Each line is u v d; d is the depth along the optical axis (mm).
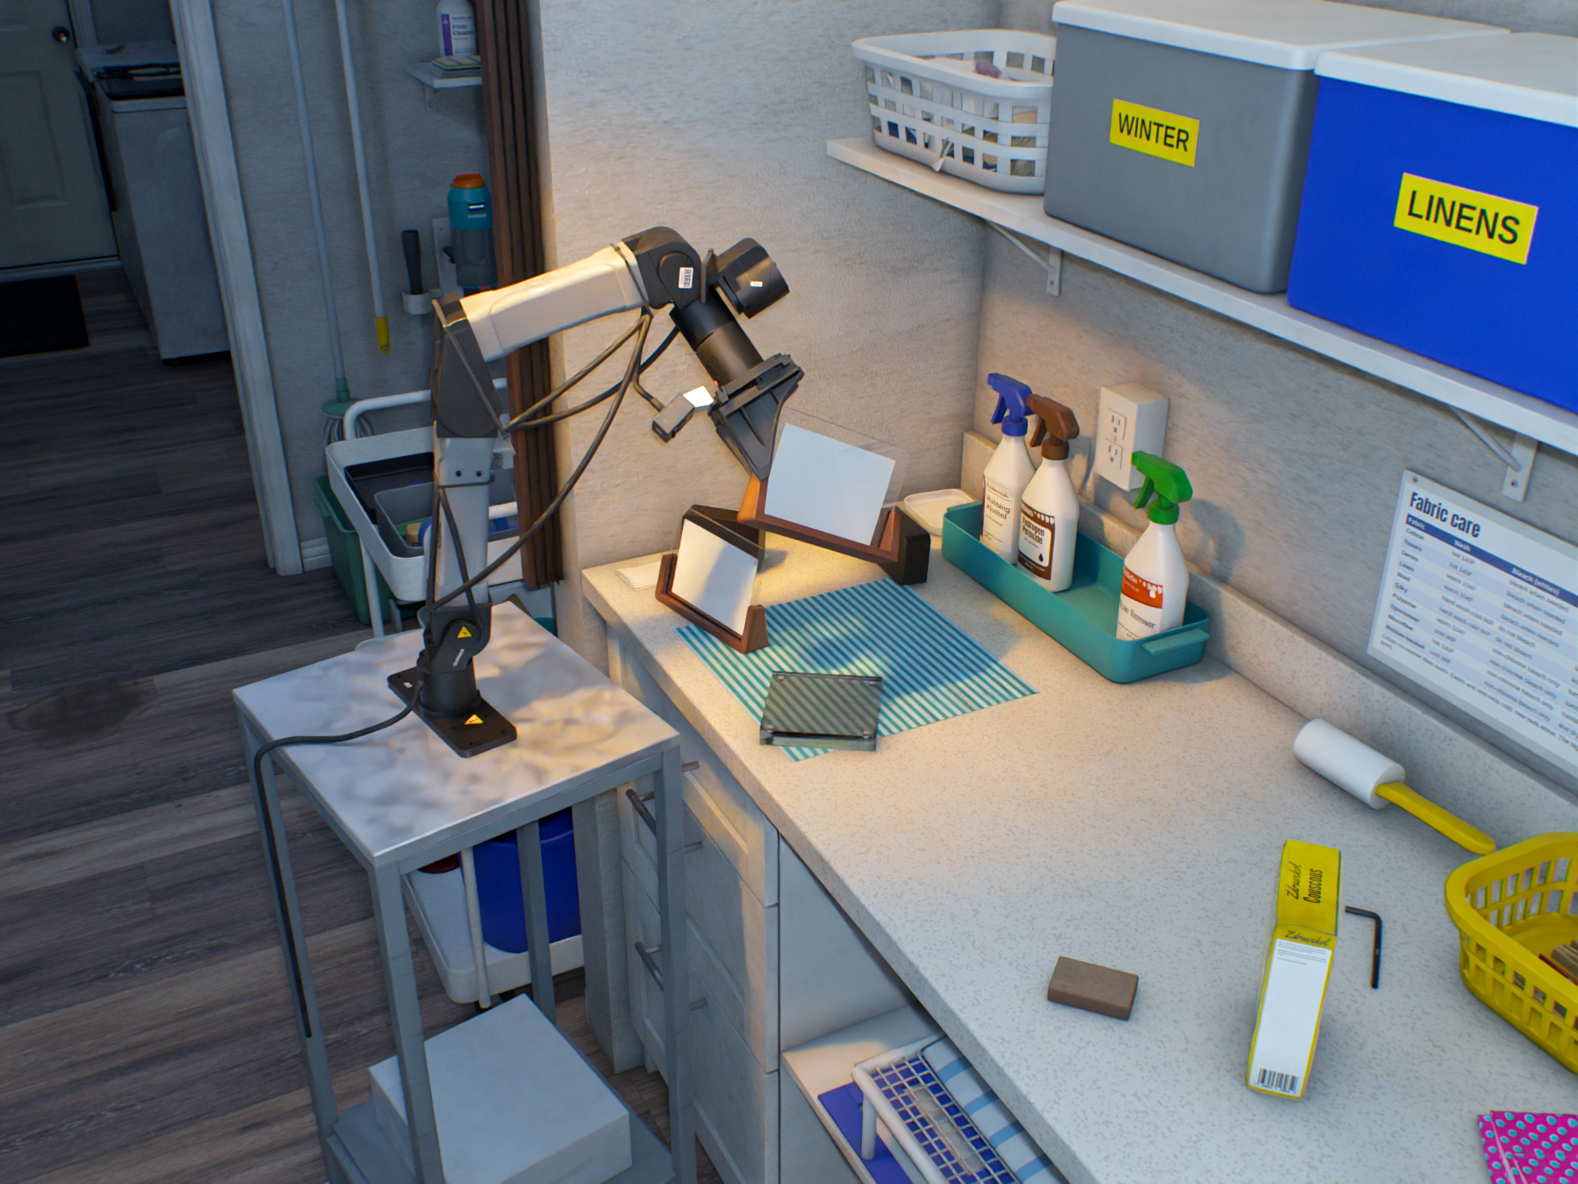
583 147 1799
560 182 1804
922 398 2180
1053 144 1510
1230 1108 1201
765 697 1744
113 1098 2414
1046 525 1929
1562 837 1367
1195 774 1611
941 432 2221
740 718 1706
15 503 4433
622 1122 1977
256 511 4389
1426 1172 1146
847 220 2003
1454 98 1080
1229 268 1325
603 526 2027
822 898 1790
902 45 1850
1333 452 1613
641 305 1560
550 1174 1927
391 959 1562
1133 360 1879
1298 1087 1201
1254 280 1301
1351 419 1580
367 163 3699
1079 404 1998
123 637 3732
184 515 4363
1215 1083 1224
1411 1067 1240
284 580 4005
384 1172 2013
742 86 1858
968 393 2214
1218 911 1413
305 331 3799
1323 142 1201
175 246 5321
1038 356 2058
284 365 3811
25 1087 2434
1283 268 1294
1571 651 1393
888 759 1634
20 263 6551
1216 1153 1161
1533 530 1403
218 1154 2315
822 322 2051
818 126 1927
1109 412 1862
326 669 1817
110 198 5872
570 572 2080
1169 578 1748
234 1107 2398
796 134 1918
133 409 5112
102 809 3100
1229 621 1789
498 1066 2045
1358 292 1201
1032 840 1508
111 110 5089
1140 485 1871
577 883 2553
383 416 3984
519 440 1993
